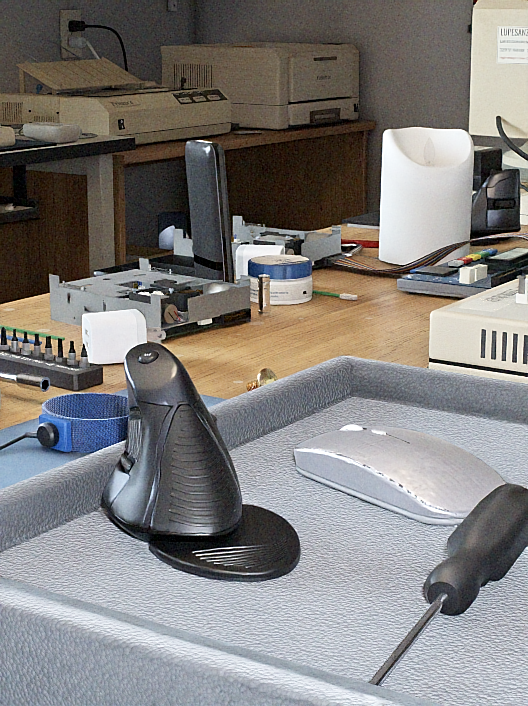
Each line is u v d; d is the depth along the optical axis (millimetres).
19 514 617
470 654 514
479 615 546
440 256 1345
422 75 3612
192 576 583
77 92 3325
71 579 580
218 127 3312
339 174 3780
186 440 609
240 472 709
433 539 622
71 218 3072
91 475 654
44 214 3115
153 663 476
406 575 584
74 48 3604
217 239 1244
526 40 1775
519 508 588
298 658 511
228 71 3482
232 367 1044
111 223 2923
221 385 996
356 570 589
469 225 1432
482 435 768
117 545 616
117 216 2996
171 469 603
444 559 600
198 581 578
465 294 1262
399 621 541
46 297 1282
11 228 3181
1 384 999
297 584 575
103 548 612
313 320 1192
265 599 561
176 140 3236
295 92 3452
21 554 606
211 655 473
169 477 602
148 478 606
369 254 1490
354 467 662
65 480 642
